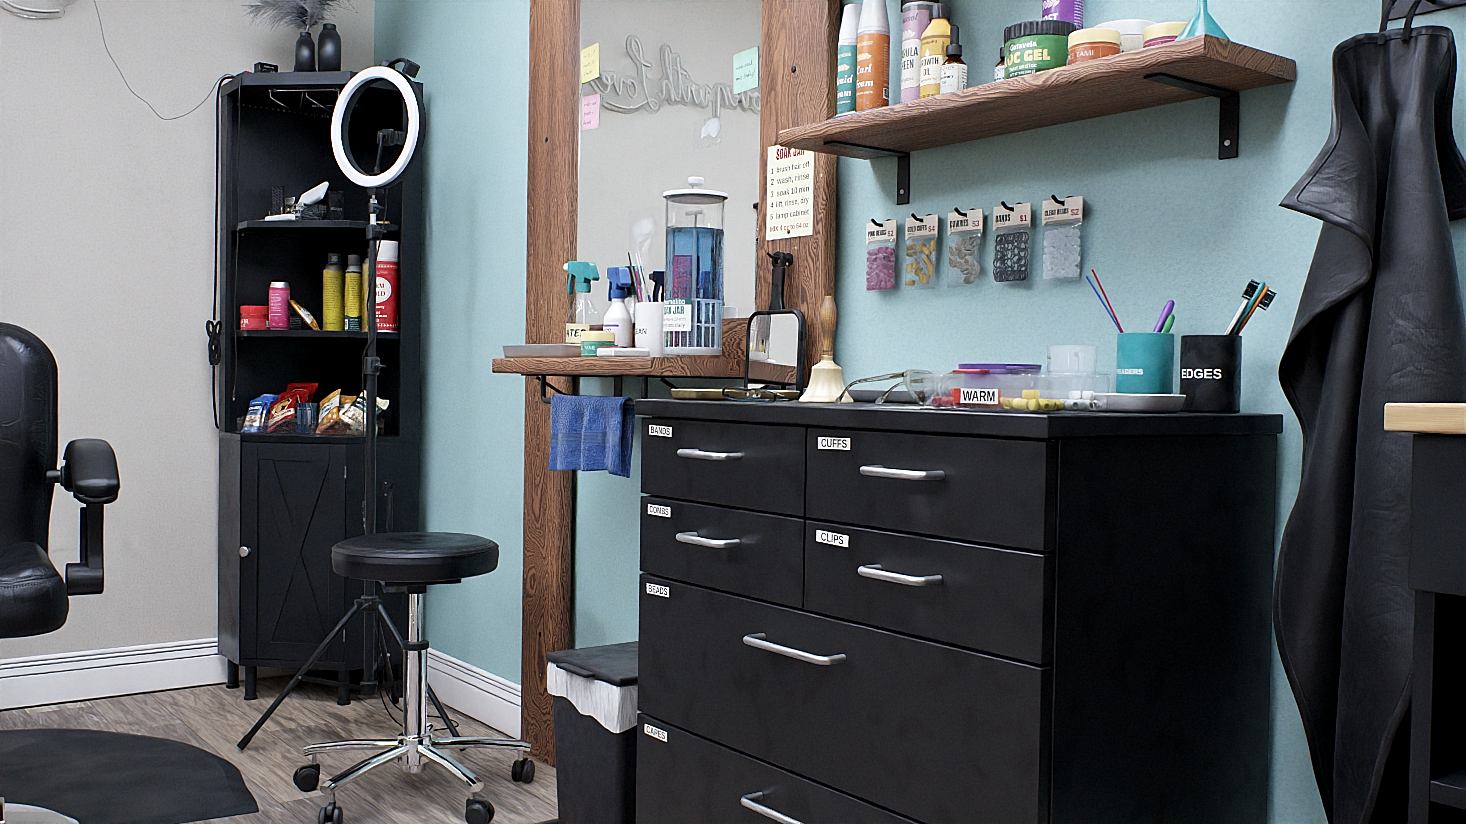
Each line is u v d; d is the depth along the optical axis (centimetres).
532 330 311.5
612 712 232.4
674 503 190.4
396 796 281.0
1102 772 142.6
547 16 305.3
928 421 148.0
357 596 356.9
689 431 187.3
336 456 354.4
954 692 146.0
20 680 348.3
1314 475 149.3
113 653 363.1
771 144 238.1
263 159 379.3
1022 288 197.1
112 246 360.1
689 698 187.5
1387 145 144.7
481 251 343.8
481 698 341.0
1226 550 155.8
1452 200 146.3
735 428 178.5
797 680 168.0
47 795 275.0
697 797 185.9
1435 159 139.2
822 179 226.8
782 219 235.5
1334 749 153.3
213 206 375.8
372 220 324.5
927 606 149.3
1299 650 150.8
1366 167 141.2
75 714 343.6
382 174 320.3
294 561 356.9
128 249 362.5
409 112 315.3
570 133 299.1
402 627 365.0
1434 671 114.4
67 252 353.3
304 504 356.1
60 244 352.3
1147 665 147.0
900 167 217.2
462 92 352.9
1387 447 139.3
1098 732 142.0
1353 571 143.5
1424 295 137.5
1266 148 165.2
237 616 360.7
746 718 176.7
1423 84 140.5
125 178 361.5
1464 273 146.1
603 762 236.6
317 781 283.8
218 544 375.3
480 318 344.4
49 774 289.2
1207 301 172.0
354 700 363.2
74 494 238.9
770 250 238.4
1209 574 153.8
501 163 334.5
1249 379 167.2
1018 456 138.5
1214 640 154.8
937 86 193.9
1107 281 184.7
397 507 363.0
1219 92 166.5
